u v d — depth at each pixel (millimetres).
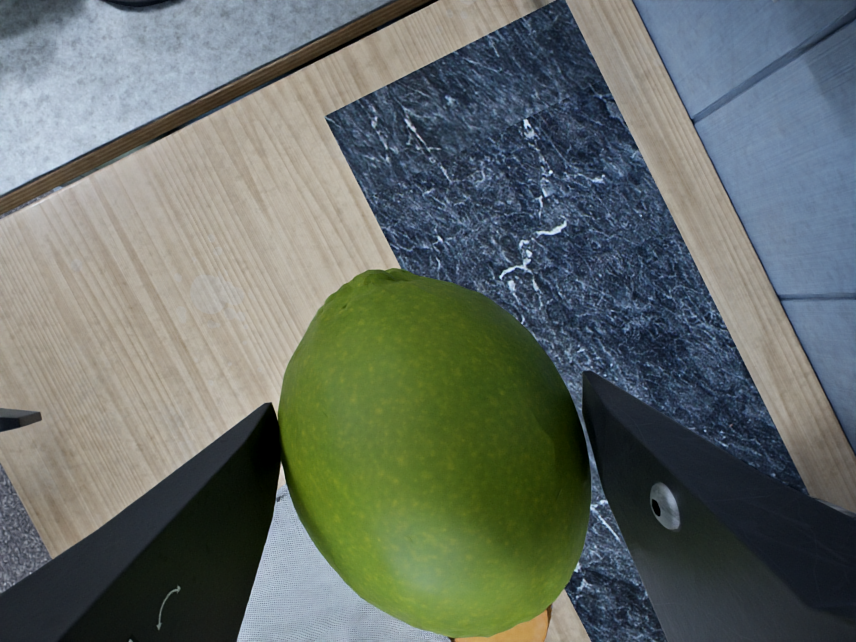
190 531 76
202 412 343
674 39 332
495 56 344
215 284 342
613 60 347
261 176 342
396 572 82
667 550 75
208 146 341
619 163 347
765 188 320
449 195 345
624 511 88
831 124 258
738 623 60
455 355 86
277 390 344
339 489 83
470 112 344
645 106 348
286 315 344
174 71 359
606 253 348
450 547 80
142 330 341
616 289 349
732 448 352
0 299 339
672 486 70
